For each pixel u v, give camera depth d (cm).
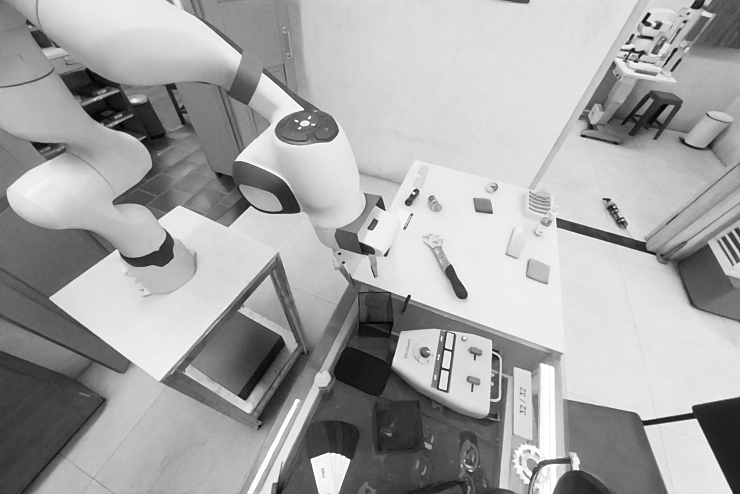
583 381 146.3
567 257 203.4
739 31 274.2
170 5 30.1
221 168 237.7
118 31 26.5
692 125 346.8
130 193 232.7
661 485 83.8
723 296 162.7
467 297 72.9
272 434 52.5
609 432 93.1
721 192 166.8
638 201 251.9
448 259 81.0
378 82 196.3
